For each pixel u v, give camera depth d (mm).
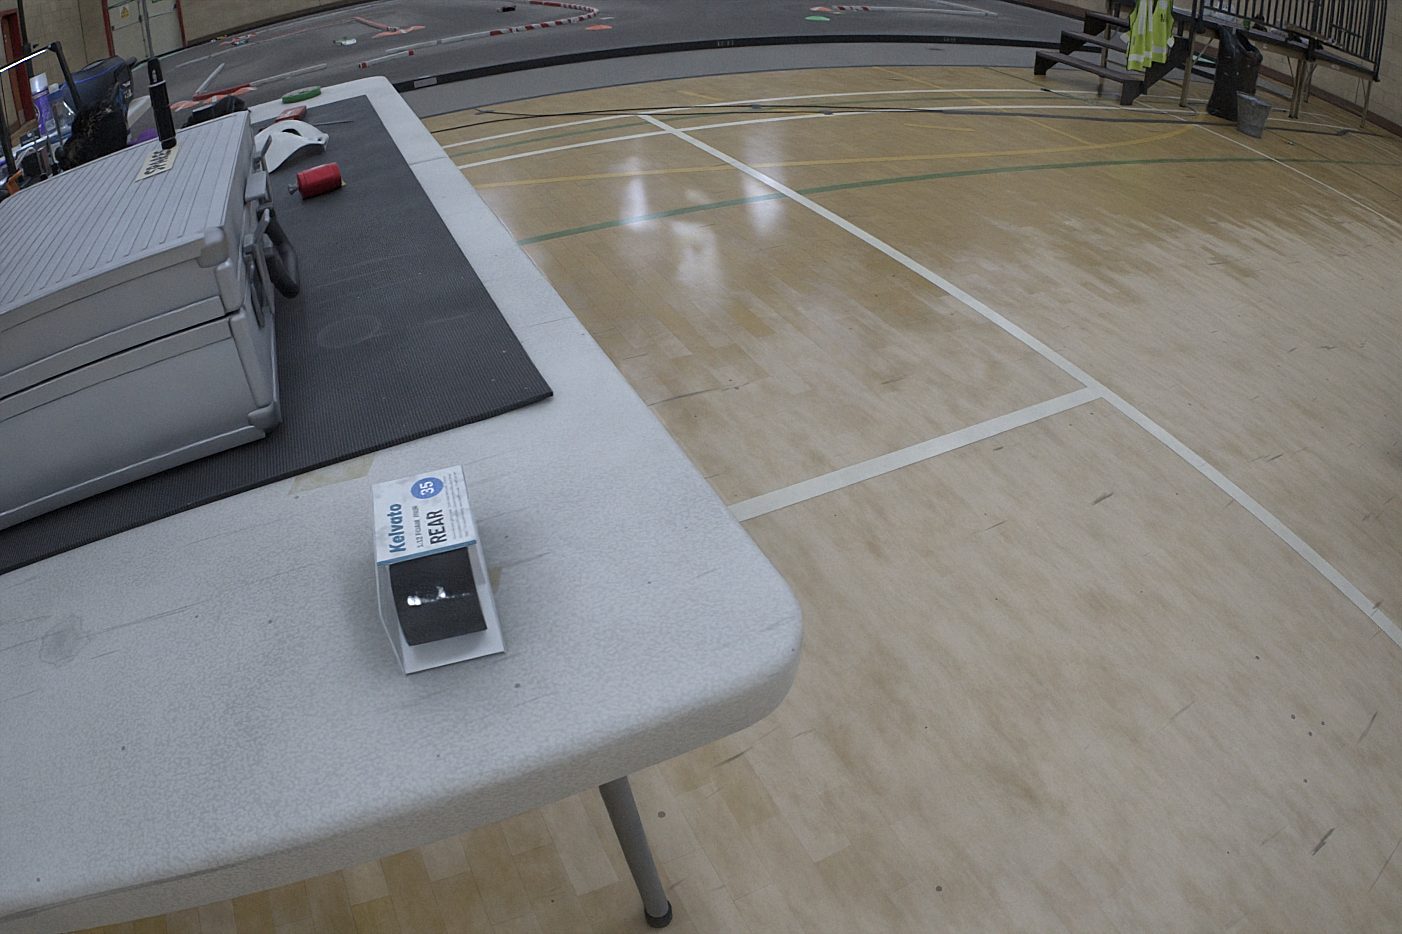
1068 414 1827
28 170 1377
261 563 414
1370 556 1403
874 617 1357
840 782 1111
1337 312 2400
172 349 429
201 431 469
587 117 4051
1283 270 2672
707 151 3460
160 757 311
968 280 2399
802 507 1581
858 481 1639
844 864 1008
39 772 293
